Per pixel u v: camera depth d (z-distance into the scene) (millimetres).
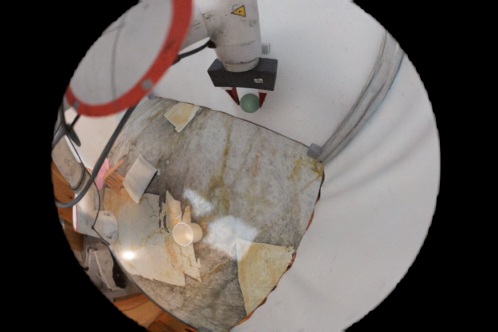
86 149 270
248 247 260
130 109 69
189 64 326
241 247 260
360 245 85
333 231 170
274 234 275
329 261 121
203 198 321
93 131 302
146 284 152
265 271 225
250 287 200
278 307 115
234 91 263
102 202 271
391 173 81
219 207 310
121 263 162
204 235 272
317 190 329
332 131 294
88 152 294
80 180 109
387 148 100
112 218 233
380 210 84
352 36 63
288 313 82
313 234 229
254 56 137
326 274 107
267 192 330
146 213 286
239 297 182
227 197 324
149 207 297
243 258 245
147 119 509
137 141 433
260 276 218
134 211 283
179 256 235
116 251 182
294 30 128
